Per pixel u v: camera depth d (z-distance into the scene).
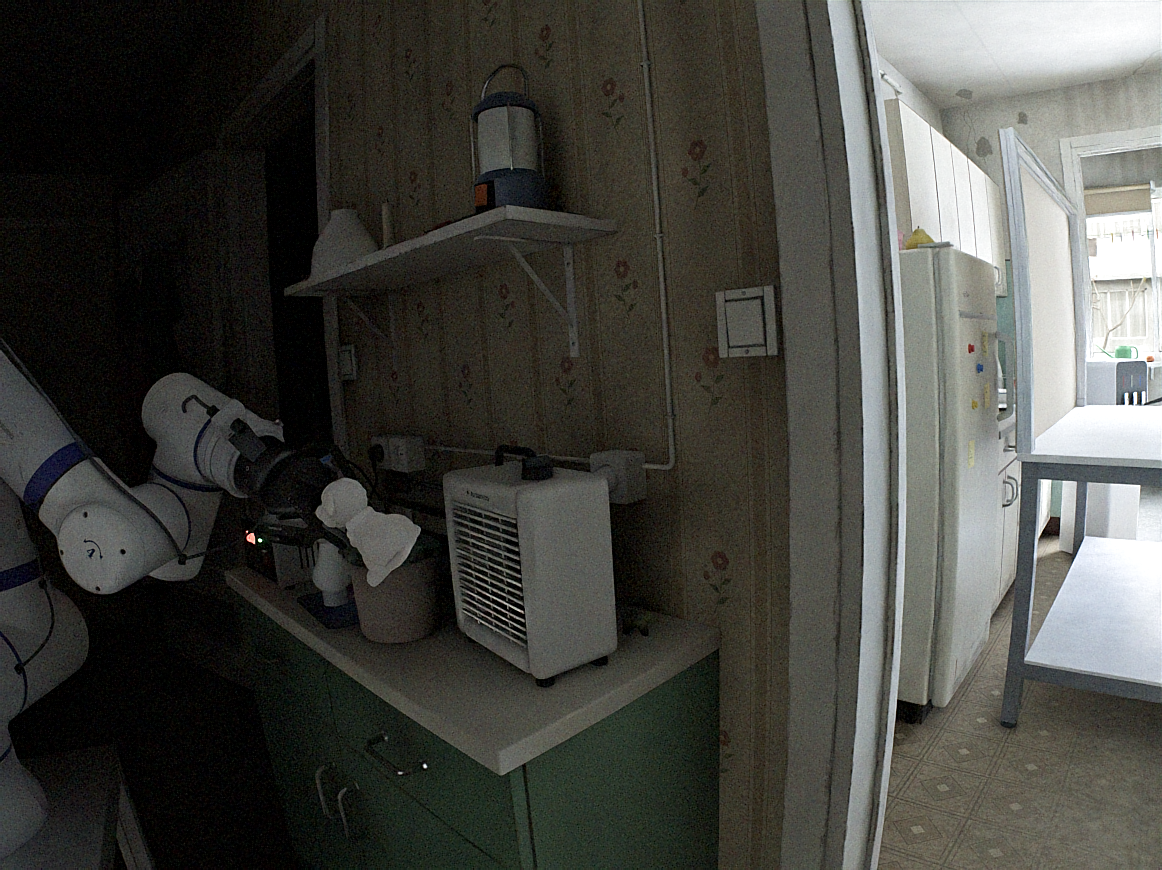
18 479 0.599
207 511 0.788
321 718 1.001
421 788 0.776
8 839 0.618
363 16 1.376
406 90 1.270
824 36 0.674
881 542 0.764
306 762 1.109
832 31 0.668
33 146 2.600
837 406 0.720
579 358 1.008
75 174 2.765
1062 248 2.360
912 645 1.813
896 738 1.799
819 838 0.776
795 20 0.682
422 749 0.756
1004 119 3.372
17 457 0.597
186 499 0.753
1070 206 2.367
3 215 2.538
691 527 0.894
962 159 2.822
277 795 1.699
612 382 0.966
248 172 2.210
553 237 0.931
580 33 0.927
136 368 2.286
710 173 0.807
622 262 0.926
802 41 0.682
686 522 0.899
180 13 2.064
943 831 1.360
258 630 1.185
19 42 1.963
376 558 0.647
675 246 0.859
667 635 0.867
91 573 0.605
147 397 0.774
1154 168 3.909
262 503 0.716
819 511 0.745
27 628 0.760
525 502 0.710
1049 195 2.172
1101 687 1.524
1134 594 1.969
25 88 2.305
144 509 0.657
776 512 0.798
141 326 2.310
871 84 0.724
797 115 0.702
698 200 0.825
